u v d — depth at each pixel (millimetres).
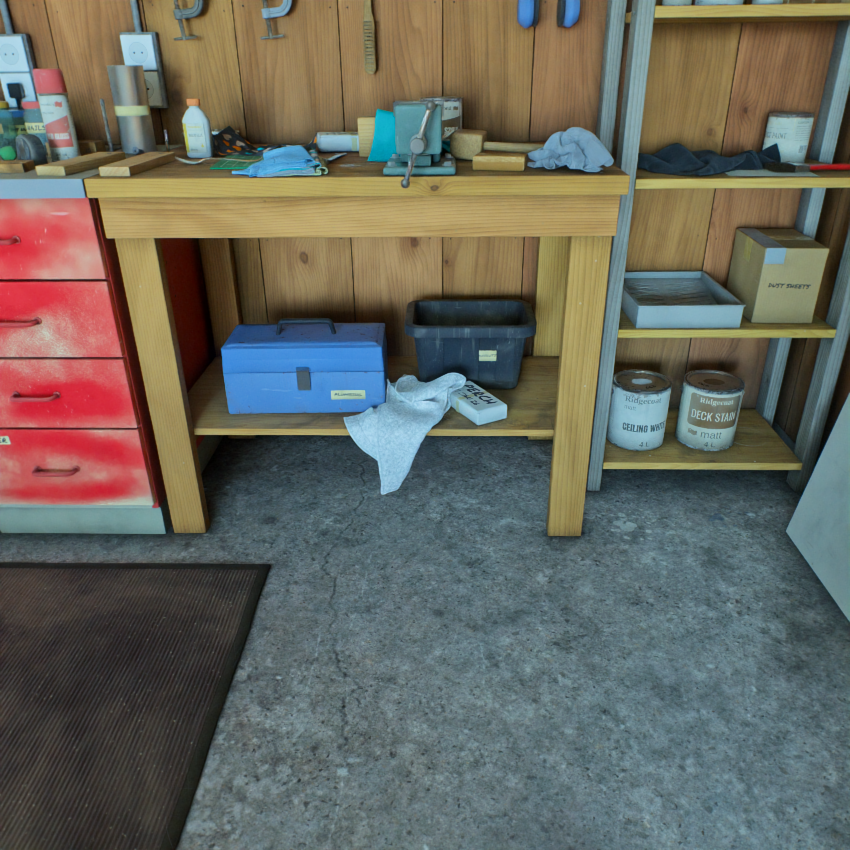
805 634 1609
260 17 1934
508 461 2307
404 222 1546
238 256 2227
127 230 1571
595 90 1991
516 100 2008
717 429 2115
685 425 2164
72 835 1204
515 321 2164
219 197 1534
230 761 1334
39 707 1443
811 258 1870
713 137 2036
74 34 1966
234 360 1880
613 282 1862
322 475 2242
